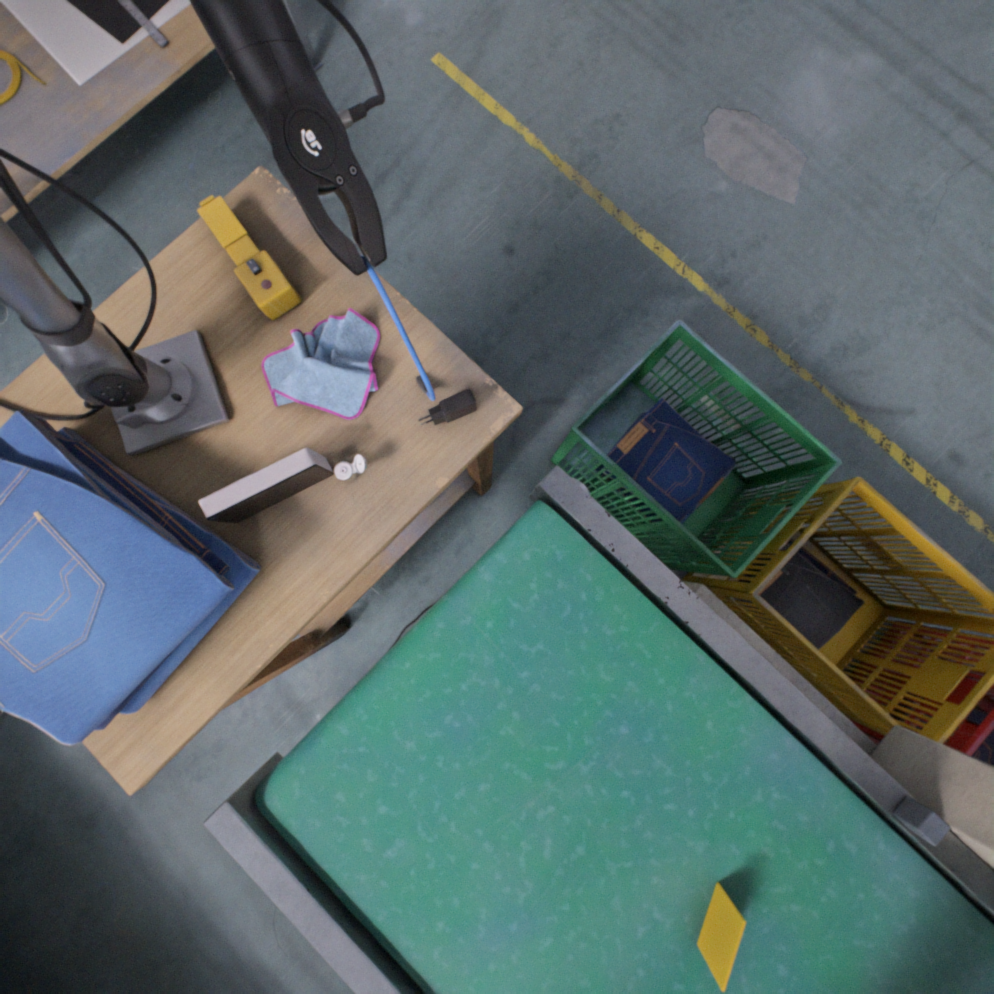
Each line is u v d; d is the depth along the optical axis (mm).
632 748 527
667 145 1443
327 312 588
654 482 1142
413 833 517
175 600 458
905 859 513
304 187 332
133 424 550
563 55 1480
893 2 1501
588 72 1473
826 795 521
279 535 556
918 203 1419
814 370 1359
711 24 1492
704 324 1375
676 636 541
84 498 466
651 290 1388
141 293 591
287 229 601
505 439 1336
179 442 569
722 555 1057
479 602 546
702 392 1128
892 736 622
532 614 545
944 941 504
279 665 846
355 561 552
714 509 1298
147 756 527
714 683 535
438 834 517
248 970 1178
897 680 1131
